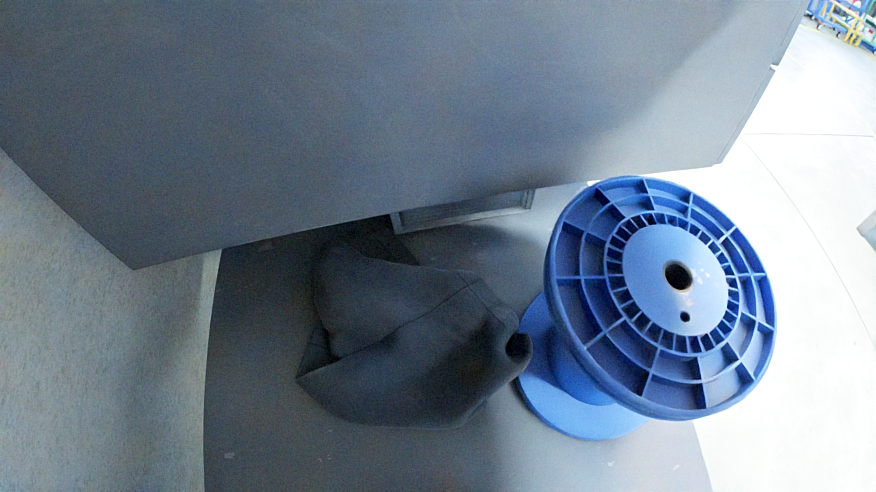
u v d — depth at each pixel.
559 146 0.274
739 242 0.236
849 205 0.715
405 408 0.352
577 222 0.258
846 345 0.489
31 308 0.183
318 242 0.497
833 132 0.944
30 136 0.139
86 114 0.150
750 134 0.902
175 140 0.194
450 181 0.289
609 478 0.308
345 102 0.208
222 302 0.451
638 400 0.175
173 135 0.190
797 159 0.833
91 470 0.200
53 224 0.220
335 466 0.335
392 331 0.381
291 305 0.445
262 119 0.203
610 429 0.321
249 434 0.352
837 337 0.505
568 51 0.199
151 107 0.168
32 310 0.184
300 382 0.363
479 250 0.474
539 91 0.225
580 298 0.223
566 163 0.292
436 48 0.188
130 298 0.329
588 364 0.192
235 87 0.178
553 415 0.336
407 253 0.472
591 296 0.225
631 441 0.327
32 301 0.185
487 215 0.491
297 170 0.246
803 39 1.707
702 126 0.270
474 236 0.487
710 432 0.466
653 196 0.257
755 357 0.186
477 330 0.398
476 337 0.391
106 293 0.289
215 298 0.455
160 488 0.283
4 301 0.154
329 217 0.298
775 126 0.932
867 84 1.392
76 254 0.250
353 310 0.387
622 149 0.286
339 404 0.350
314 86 0.193
